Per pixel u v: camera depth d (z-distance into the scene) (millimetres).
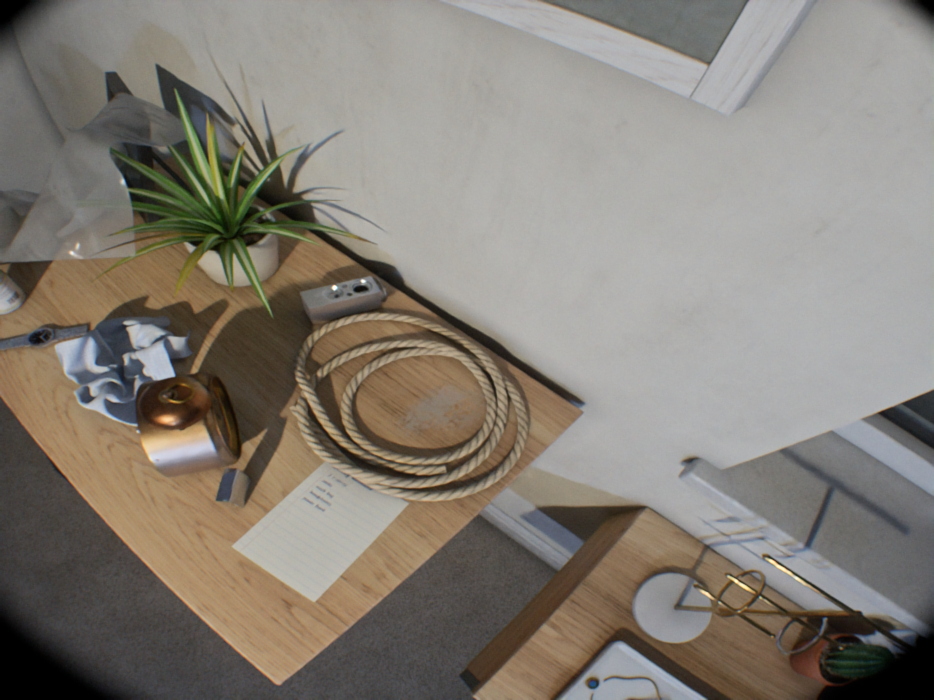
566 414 602
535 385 621
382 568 468
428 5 356
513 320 599
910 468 556
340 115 523
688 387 488
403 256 655
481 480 528
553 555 1237
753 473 552
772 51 228
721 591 500
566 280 488
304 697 1045
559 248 463
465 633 1191
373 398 580
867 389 357
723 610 528
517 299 563
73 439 497
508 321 608
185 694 999
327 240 766
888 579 487
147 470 491
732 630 626
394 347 621
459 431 569
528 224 466
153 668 1024
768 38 224
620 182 371
